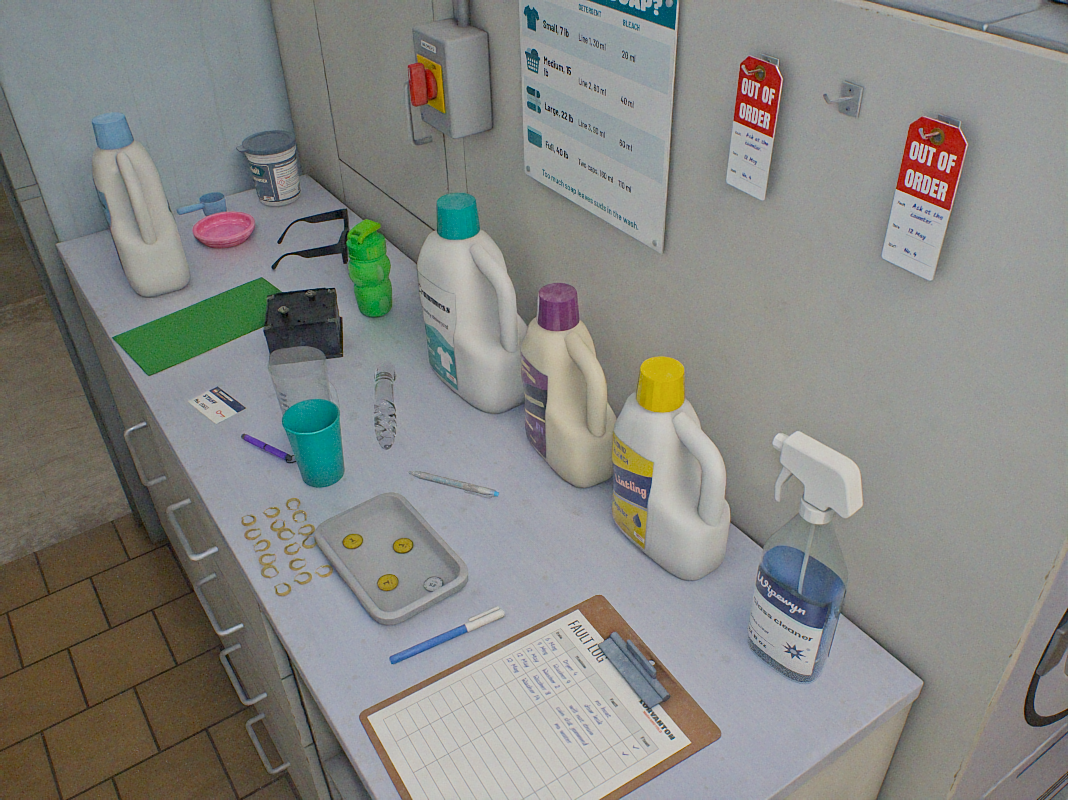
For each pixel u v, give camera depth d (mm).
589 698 1020
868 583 1053
